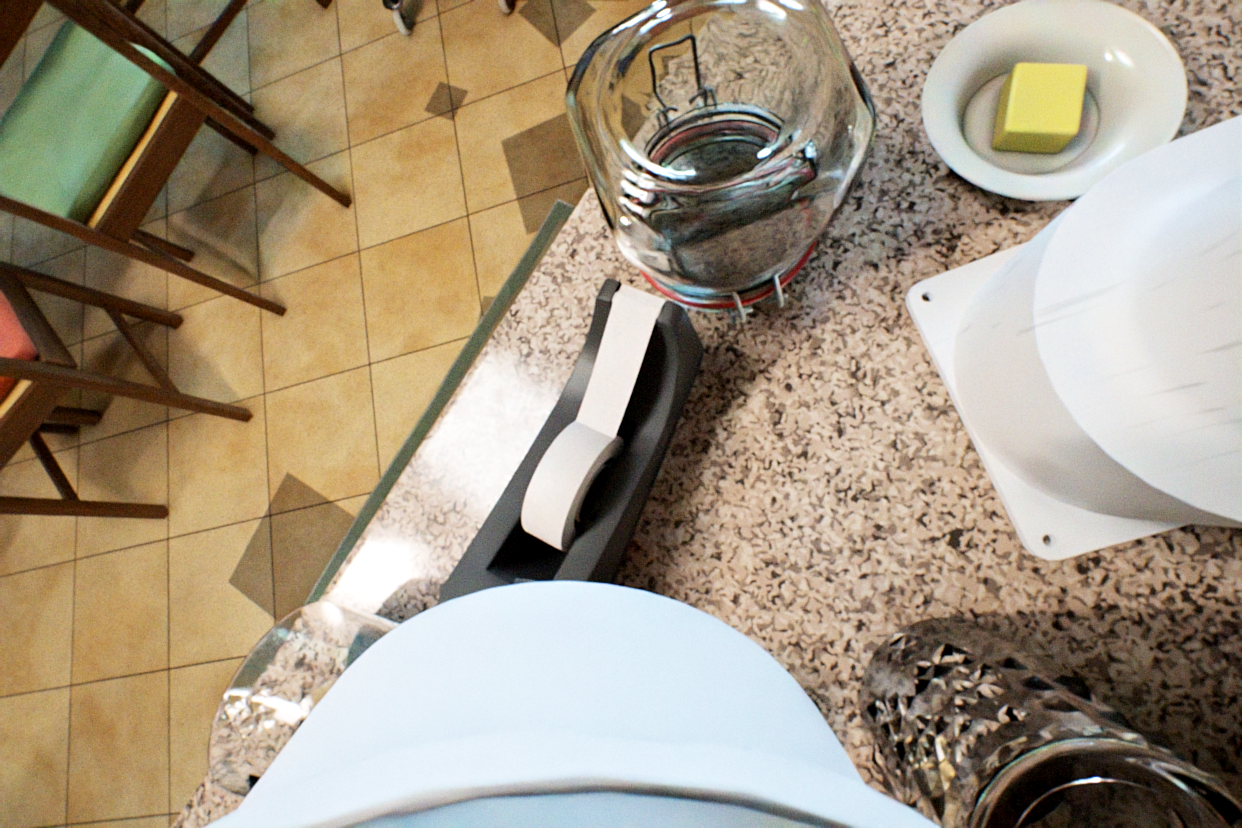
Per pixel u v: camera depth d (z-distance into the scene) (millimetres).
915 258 253
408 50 1546
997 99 253
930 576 229
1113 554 216
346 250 1471
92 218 1103
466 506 285
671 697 54
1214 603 205
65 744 1402
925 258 252
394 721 50
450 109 1473
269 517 1378
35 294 1737
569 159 1356
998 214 248
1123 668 208
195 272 1264
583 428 226
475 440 290
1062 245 171
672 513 259
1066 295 168
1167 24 246
